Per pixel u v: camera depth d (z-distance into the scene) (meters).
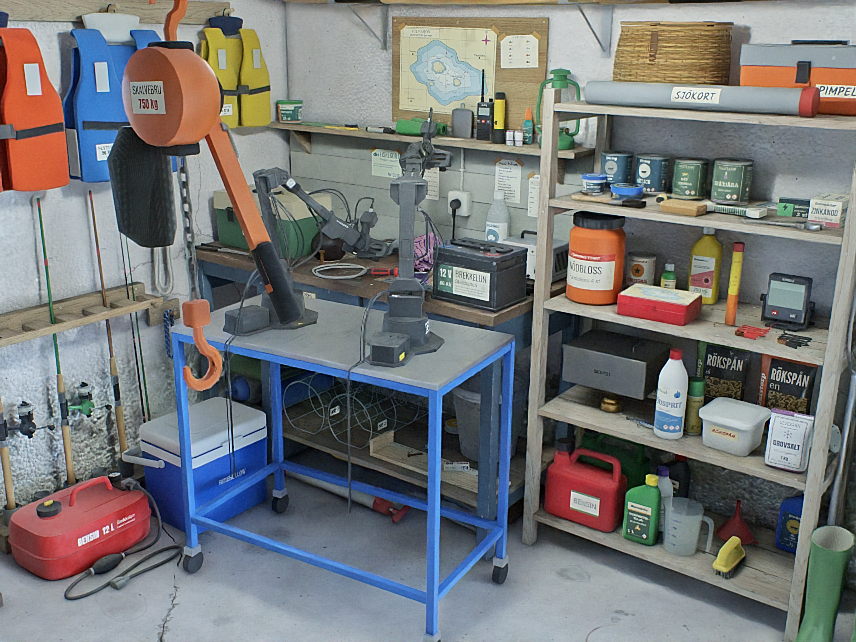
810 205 2.468
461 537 3.202
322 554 3.089
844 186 2.679
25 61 2.802
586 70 3.060
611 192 2.831
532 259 3.128
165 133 1.090
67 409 3.221
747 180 2.730
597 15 2.995
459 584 2.934
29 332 2.973
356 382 3.955
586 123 3.104
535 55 3.139
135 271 3.431
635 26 2.723
